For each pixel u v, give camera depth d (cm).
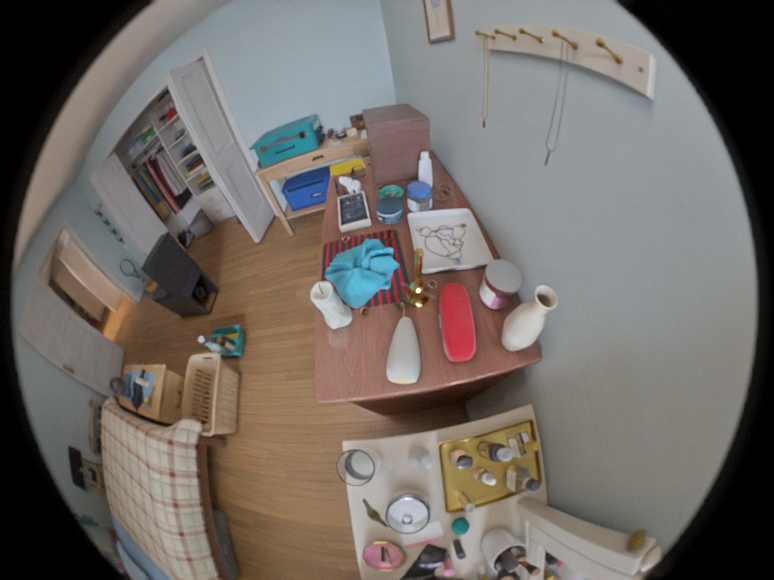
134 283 209.9
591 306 24.6
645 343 13.7
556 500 26.8
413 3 33.3
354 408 118.9
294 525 81.9
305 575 60.2
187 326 169.2
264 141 122.6
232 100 110.9
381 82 128.7
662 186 7.4
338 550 72.9
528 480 26.5
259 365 139.5
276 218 228.5
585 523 11.4
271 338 149.3
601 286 21.9
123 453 49.9
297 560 67.0
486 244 52.9
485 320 44.7
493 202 51.5
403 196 70.4
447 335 40.0
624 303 17.5
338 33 84.7
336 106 143.3
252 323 158.6
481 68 30.2
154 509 34.6
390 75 123.5
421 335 45.2
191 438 80.9
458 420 107.5
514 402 54.8
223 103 109.1
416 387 40.1
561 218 28.1
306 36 81.5
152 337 171.7
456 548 25.2
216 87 92.9
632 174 11.3
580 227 24.1
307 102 134.9
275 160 138.1
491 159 45.2
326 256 60.2
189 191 218.5
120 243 173.1
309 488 95.5
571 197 24.1
